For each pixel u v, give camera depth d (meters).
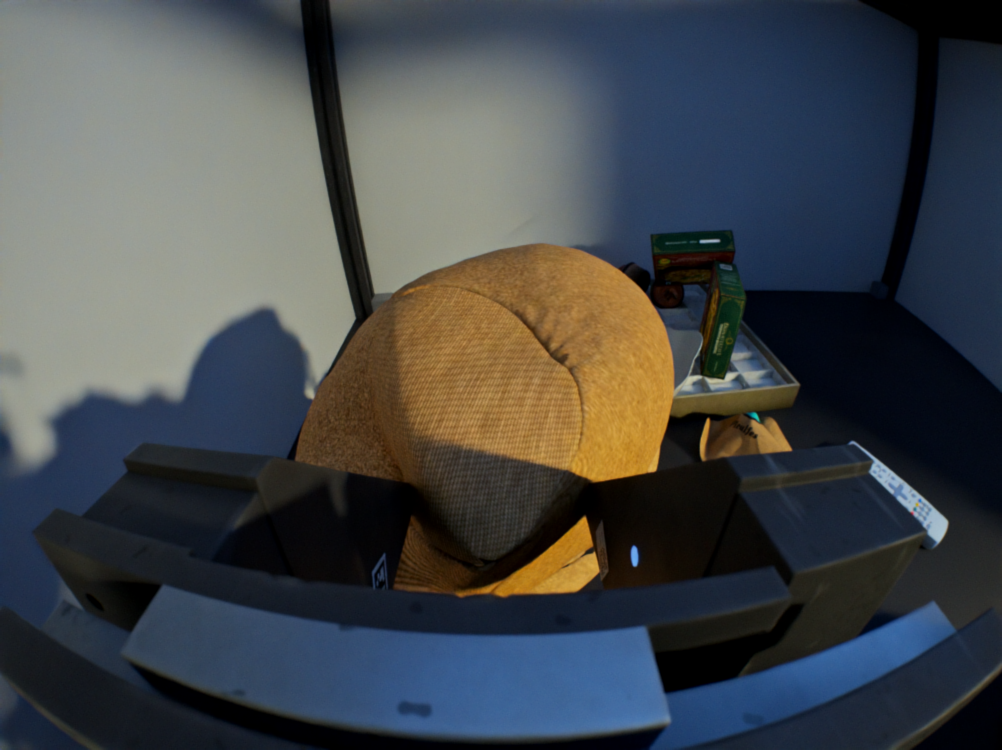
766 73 0.588
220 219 0.390
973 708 0.140
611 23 0.563
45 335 0.176
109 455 0.232
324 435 0.184
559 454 0.124
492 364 0.145
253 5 0.369
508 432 0.127
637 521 0.082
